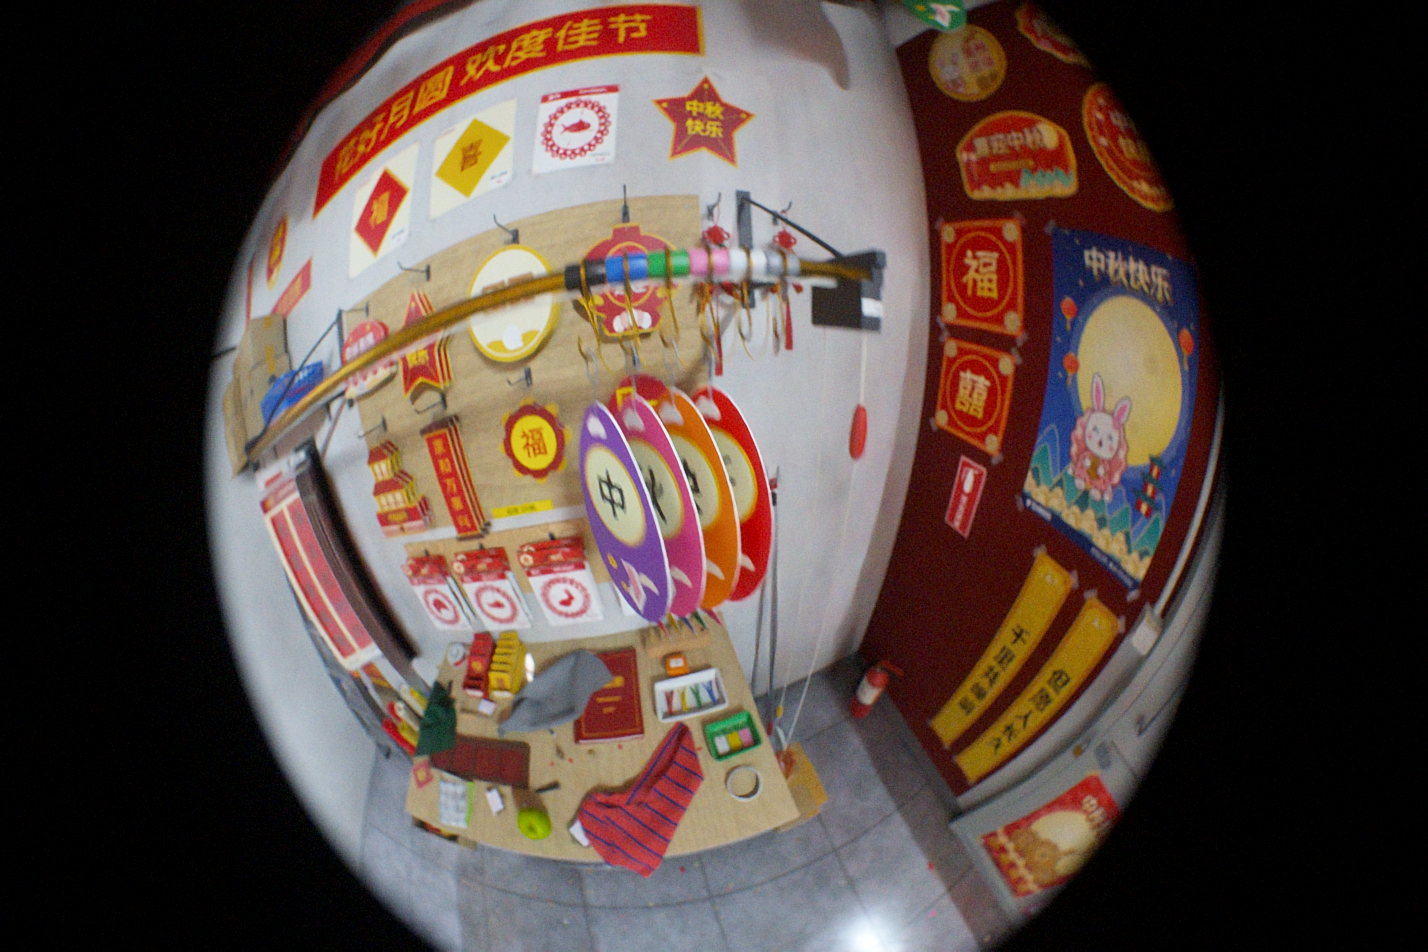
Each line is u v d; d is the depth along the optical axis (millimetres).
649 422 285
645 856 344
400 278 397
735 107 505
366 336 369
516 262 464
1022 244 419
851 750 1093
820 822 794
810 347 807
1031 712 408
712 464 296
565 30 265
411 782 258
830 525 1070
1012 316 538
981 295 630
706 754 605
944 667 888
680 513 302
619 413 310
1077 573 367
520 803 392
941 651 919
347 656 448
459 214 420
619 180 527
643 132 490
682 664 831
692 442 303
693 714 688
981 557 760
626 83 415
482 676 691
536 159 439
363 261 315
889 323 851
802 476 951
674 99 465
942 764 755
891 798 790
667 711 718
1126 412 206
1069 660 324
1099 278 203
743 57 435
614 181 525
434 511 629
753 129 544
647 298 598
